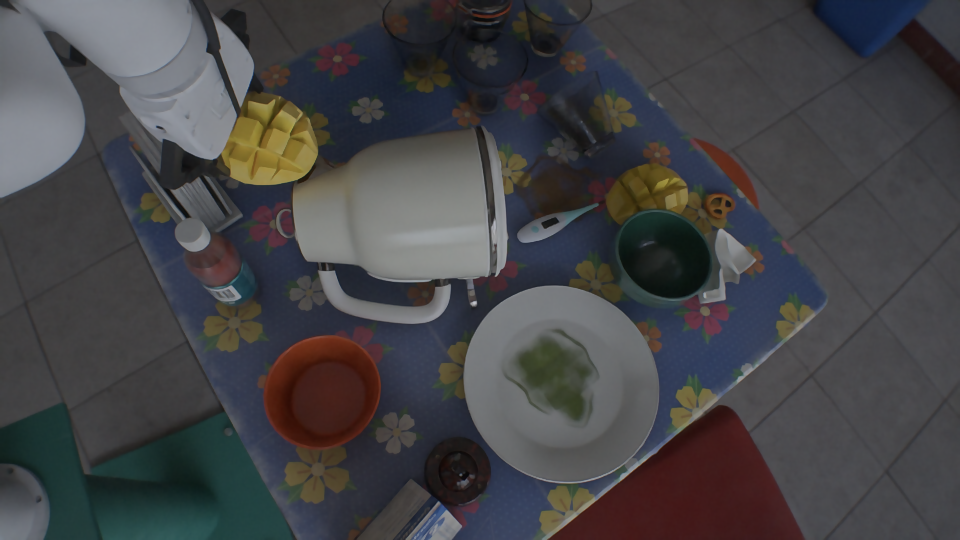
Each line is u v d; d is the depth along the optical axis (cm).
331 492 56.2
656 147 77.3
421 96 76.2
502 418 60.1
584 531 85.8
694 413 63.5
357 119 73.7
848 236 166.8
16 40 24.4
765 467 91.9
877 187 175.8
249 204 67.4
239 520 118.8
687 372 65.3
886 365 151.5
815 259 162.2
